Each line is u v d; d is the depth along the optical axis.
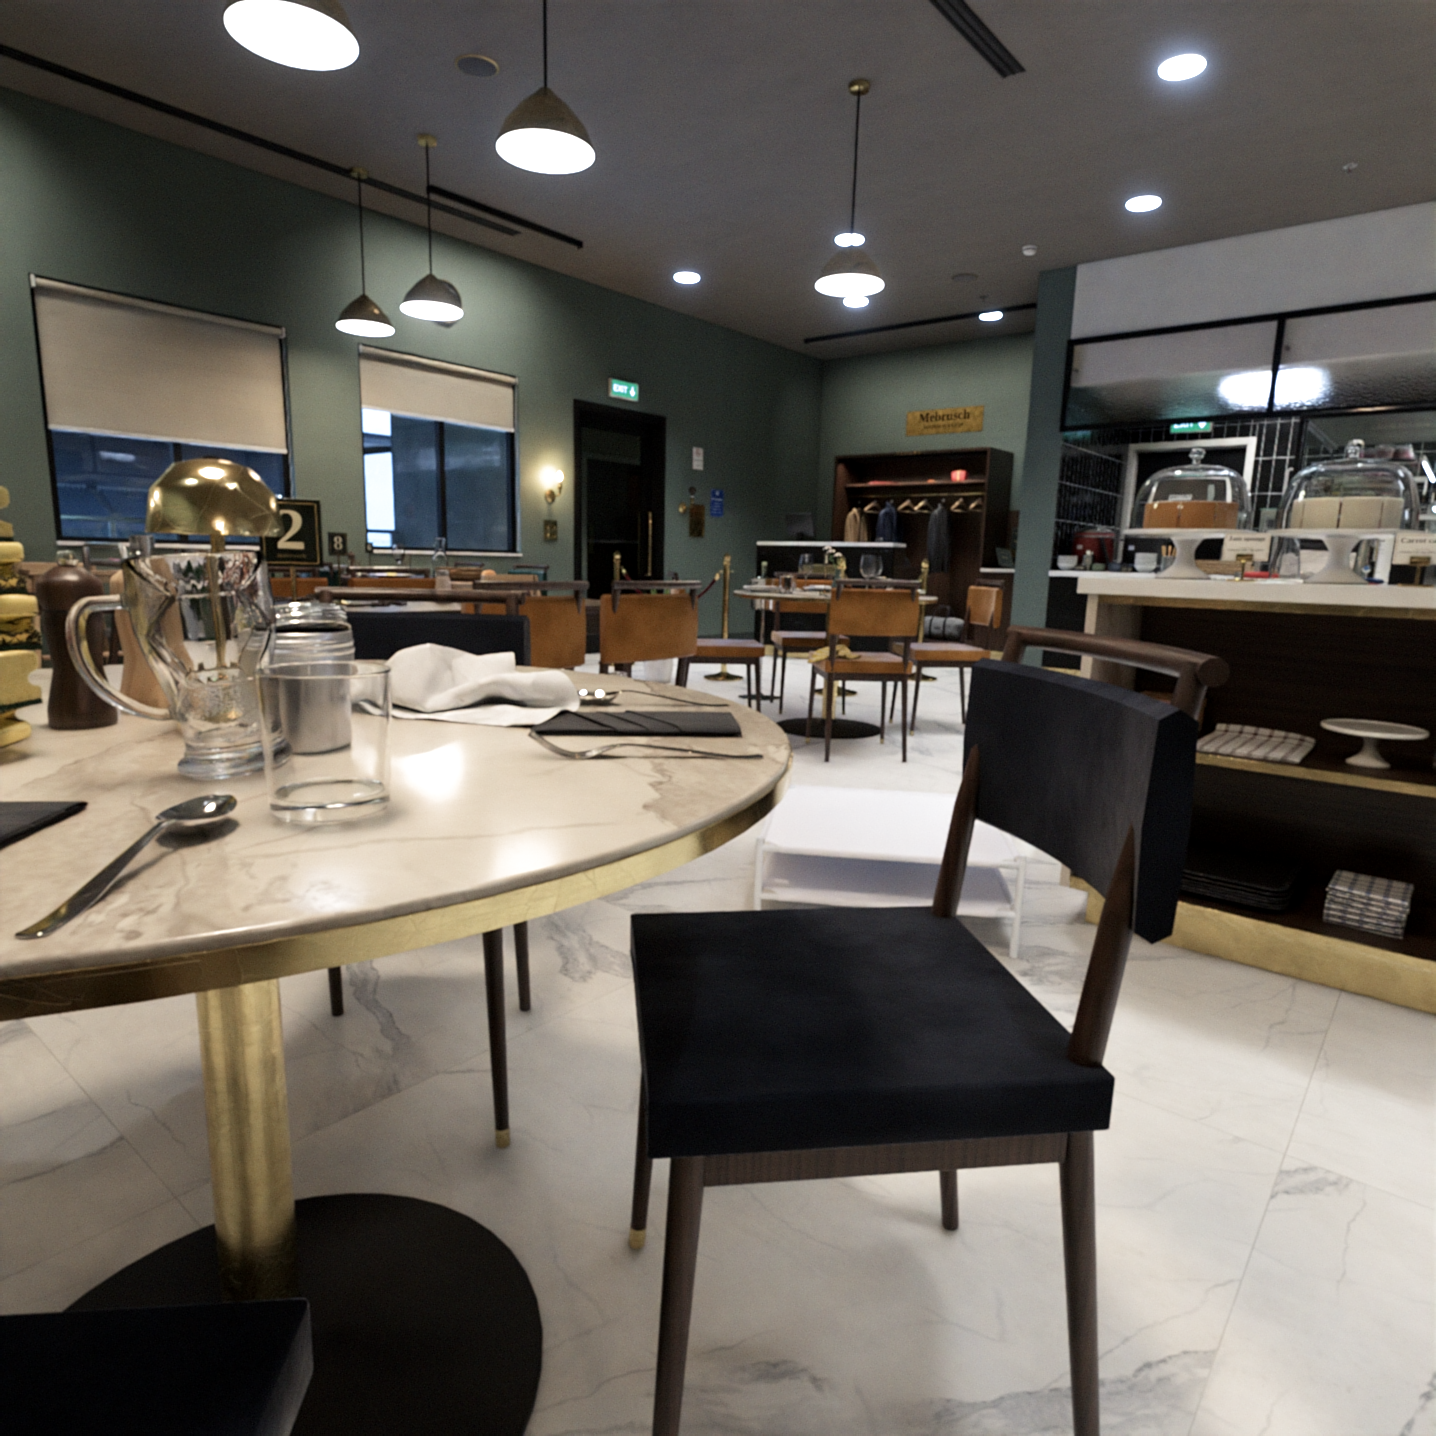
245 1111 0.912
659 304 8.498
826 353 10.306
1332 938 2.005
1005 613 9.036
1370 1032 1.862
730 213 6.218
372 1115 1.499
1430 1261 1.242
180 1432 0.463
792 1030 0.876
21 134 4.832
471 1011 1.848
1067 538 7.721
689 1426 0.977
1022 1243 1.254
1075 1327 0.880
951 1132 0.792
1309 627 2.301
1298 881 2.258
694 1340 1.084
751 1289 1.162
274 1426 0.486
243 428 5.914
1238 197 5.725
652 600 2.829
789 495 10.511
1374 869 2.277
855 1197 1.336
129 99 4.838
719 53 4.256
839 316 8.743
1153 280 6.749
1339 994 2.027
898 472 10.194
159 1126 1.456
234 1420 0.470
